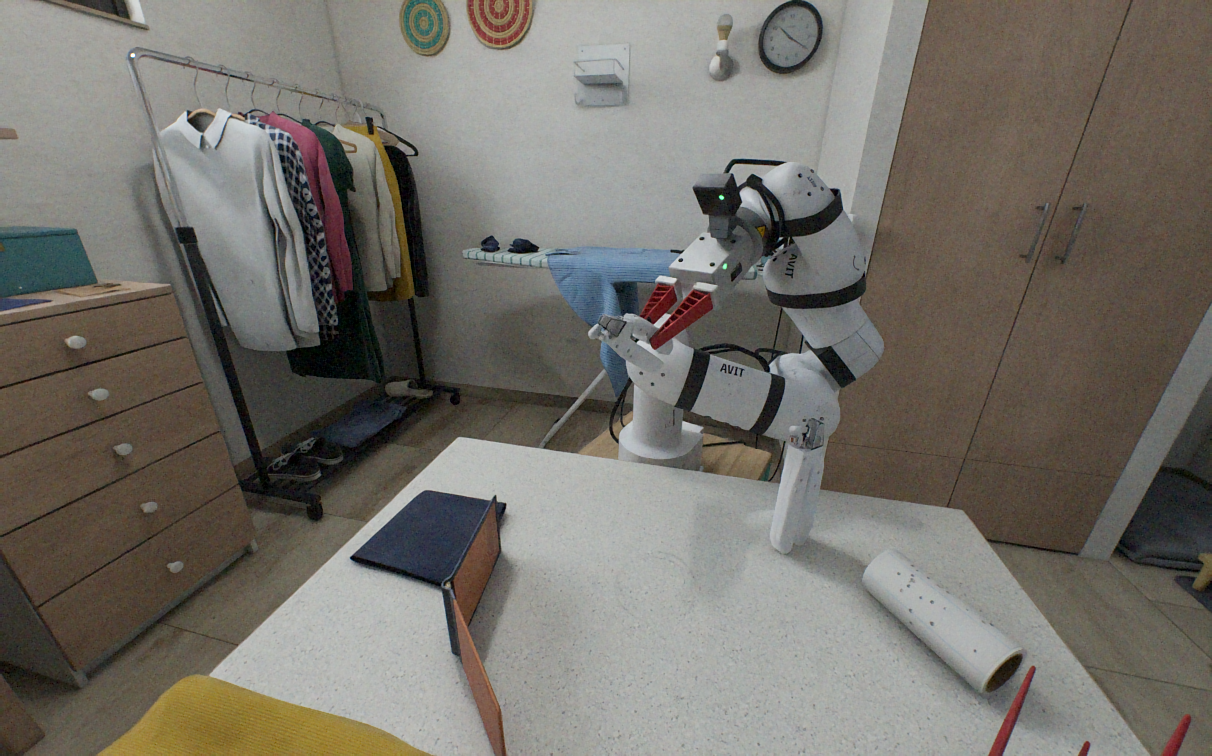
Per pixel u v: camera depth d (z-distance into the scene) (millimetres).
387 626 375
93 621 1072
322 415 2214
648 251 1859
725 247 511
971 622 334
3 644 1093
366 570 429
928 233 1282
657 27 1758
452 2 1896
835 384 607
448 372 2584
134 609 1151
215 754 254
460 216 2228
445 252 2318
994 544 1557
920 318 1365
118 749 259
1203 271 1168
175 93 1496
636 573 430
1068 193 1177
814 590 414
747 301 2048
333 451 1760
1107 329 1263
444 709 316
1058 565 1472
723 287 507
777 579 425
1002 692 331
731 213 499
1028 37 1089
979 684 317
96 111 1312
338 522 1618
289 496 1599
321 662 346
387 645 359
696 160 1892
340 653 353
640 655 354
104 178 1343
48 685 1082
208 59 1581
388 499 1740
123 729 997
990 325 1327
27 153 1189
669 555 451
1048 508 1476
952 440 1471
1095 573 1443
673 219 1997
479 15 1877
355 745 249
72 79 1258
